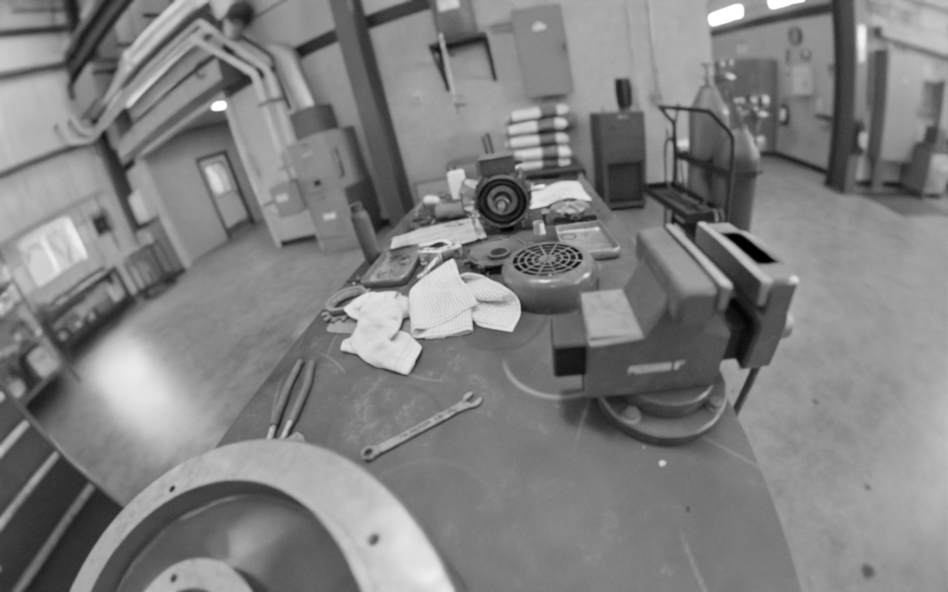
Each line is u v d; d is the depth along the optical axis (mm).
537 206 1021
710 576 167
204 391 1922
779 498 700
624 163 2846
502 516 271
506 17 2773
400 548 183
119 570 153
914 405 607
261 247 5231
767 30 3296
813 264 1635
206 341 2588
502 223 873
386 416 413
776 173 3426
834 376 951
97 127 3467
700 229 293
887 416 664
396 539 189
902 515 378
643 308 277
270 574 184
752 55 3969
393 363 483
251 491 249
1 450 401
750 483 218
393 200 3718
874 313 1088
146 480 1250
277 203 3392
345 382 487
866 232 1727
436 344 527
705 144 1314
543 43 2753
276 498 247
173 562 183
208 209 6470
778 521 176
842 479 616
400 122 3579
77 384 2402
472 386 431
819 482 661
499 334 515
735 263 233
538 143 2932
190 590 147
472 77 3187
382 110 3511
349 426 407
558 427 346
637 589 182
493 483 304
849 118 2088
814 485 664
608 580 197
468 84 3235
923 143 1686
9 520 348
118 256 4753
